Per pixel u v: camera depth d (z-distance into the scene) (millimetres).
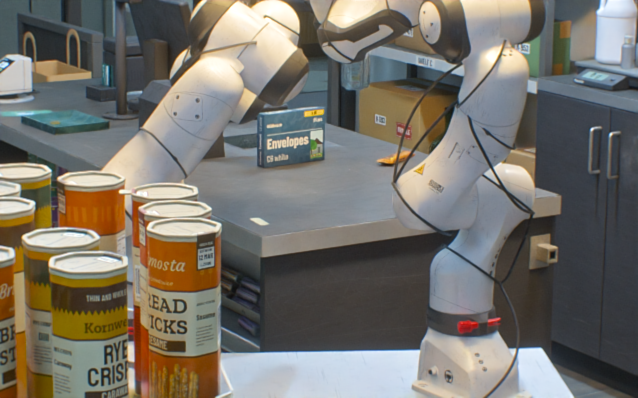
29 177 2089
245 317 3684
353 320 3595
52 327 1716
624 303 5217
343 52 3250
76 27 5869
